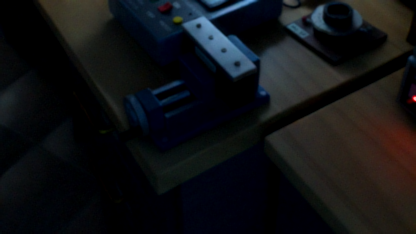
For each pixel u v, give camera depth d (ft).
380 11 2.835
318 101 2.379
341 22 2.554
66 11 2.860
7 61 6.871
